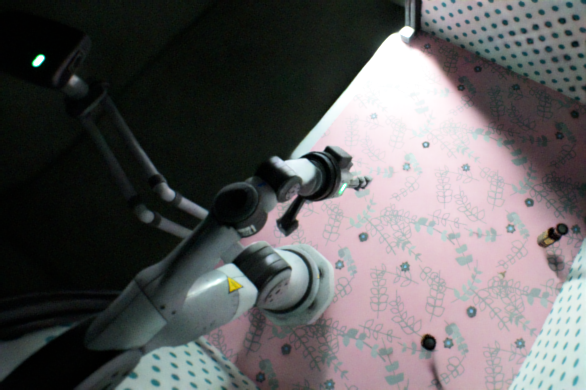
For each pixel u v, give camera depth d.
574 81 0.833
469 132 0.856
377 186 0.812
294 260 0.619
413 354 0.665
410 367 0.655
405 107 0.898
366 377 0.652
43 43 0.443
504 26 0.827
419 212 0.780
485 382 0.634
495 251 0.736
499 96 0.894
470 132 0.856
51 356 0.315
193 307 0.412
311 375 0.659
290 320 0.662
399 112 0.893
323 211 0.796
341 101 0.922
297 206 0.518
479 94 0.900
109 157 0.545
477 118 0.871
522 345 0.657
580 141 0.828
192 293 0.425
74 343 0.320
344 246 0.760
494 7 0.801
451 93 0.907
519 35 0.822
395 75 0.943
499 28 0.840
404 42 0.989
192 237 0.374
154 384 0.447
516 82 0.908
